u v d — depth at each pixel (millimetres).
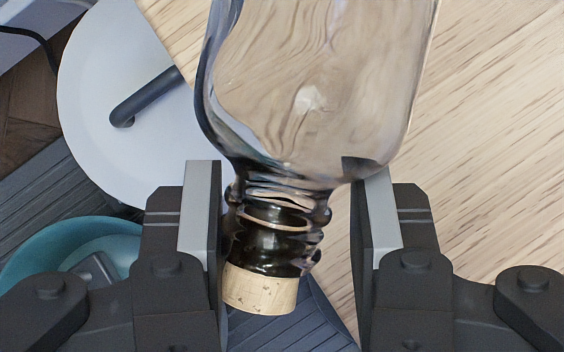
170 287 224
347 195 515
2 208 1372
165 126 958
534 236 497
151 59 959
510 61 496
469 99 501
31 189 1363
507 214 500
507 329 223
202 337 203
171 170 959
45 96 1360
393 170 510
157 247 245
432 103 505
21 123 1368
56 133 1359
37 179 1358
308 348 1296
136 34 961
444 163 505
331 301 519
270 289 259
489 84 499
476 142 501
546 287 223
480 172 501
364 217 246
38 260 1304
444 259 232
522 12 494
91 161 979
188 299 221
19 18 1248
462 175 503
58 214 1356
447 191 505
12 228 1370
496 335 224
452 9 501
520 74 496
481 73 499
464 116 502
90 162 980
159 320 207
